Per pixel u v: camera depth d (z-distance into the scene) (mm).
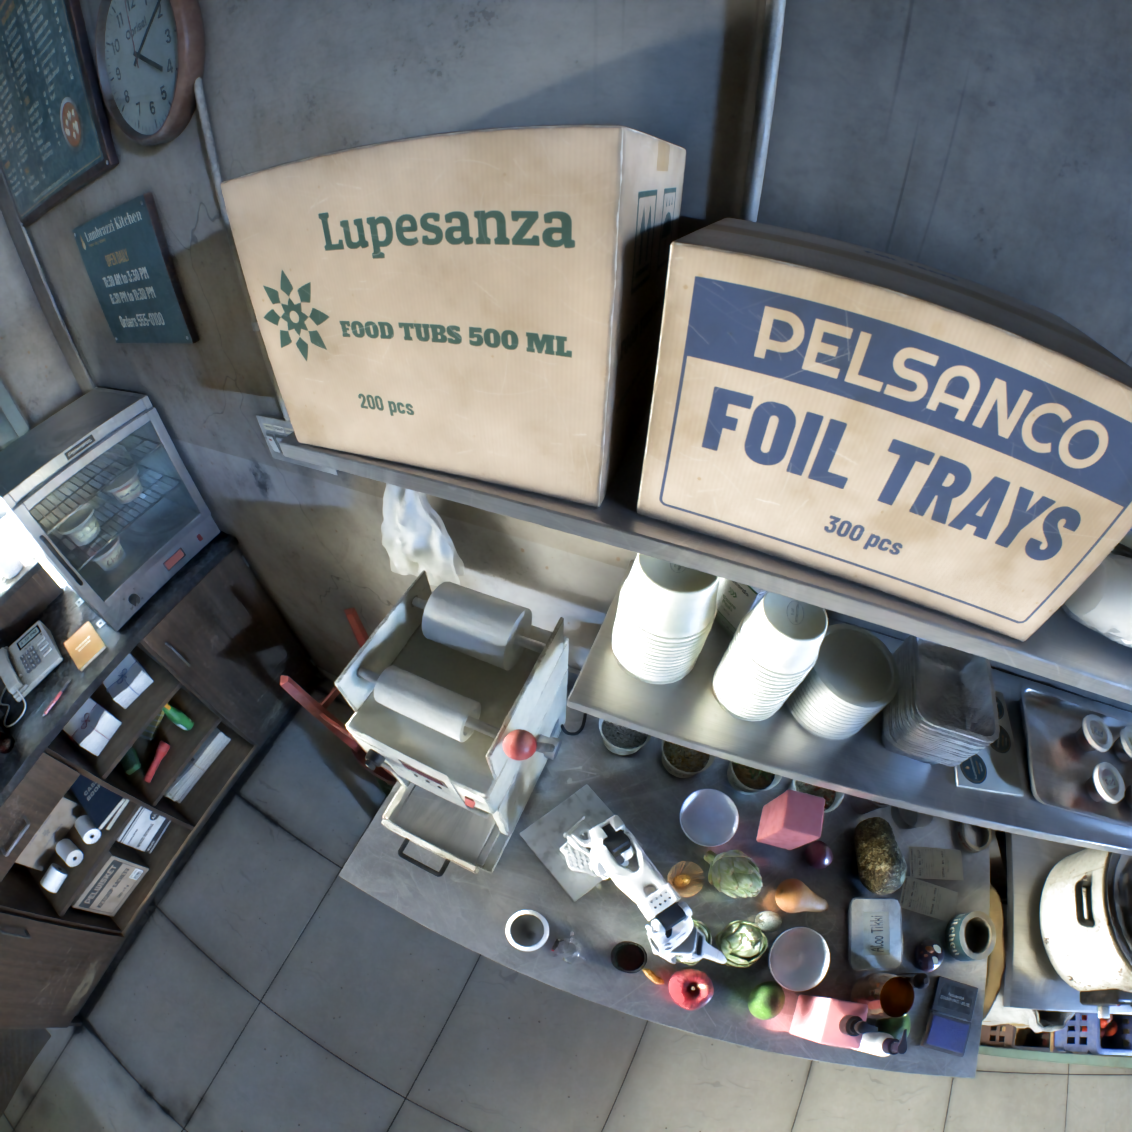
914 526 261
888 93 240
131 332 839
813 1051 534
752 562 328
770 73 259
